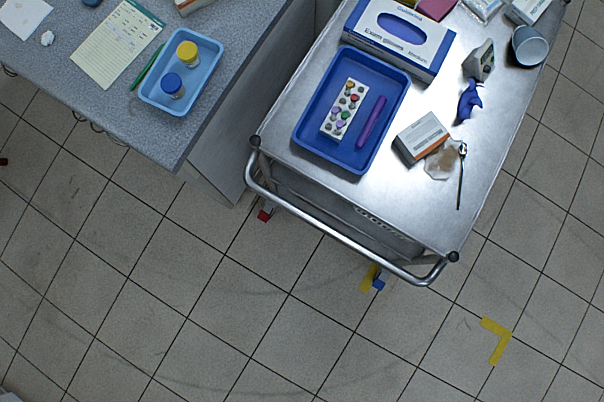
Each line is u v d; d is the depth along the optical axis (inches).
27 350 69.80
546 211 73.16
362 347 69.97
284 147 40.26
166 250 72.59
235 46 40.19
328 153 40.05
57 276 71.92
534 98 76.46
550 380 68.47
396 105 39.11
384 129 38.87
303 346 70.09
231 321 70.76
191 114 39.18
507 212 73.19
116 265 72.22
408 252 51.62
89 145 75.55
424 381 68.95
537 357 69.19
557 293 70.87
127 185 74.35
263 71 46.80
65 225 73.33
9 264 72.24
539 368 68.87
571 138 75.25
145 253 72.53
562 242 72.27
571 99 76.46
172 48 39.25
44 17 41.06
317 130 40.39
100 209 73.73
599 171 74.24
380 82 41.09
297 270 72.00
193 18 40.72
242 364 69.66
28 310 70.95
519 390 68.34
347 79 41.15
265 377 69.30
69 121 76.31
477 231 72.75
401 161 40.00
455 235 38.93
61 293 71.46
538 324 70.09
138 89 37.75
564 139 75.30
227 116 44.28
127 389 68.91
